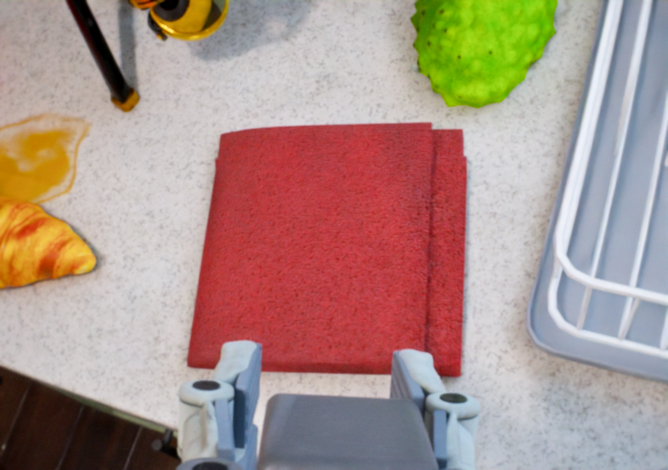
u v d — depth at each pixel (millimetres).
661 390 463
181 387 236
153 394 519
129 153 597
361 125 552
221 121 593
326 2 620
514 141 545
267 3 630
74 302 556
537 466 459
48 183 599
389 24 601
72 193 592
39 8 676
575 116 529
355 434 153
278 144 556
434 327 495
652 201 508
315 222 525
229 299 516
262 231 530
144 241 565
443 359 487
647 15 539
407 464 142
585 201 516
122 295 551
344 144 546
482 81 540
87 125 614
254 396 266
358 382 499
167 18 554
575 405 469
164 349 530
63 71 641
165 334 534
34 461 1475
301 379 506
